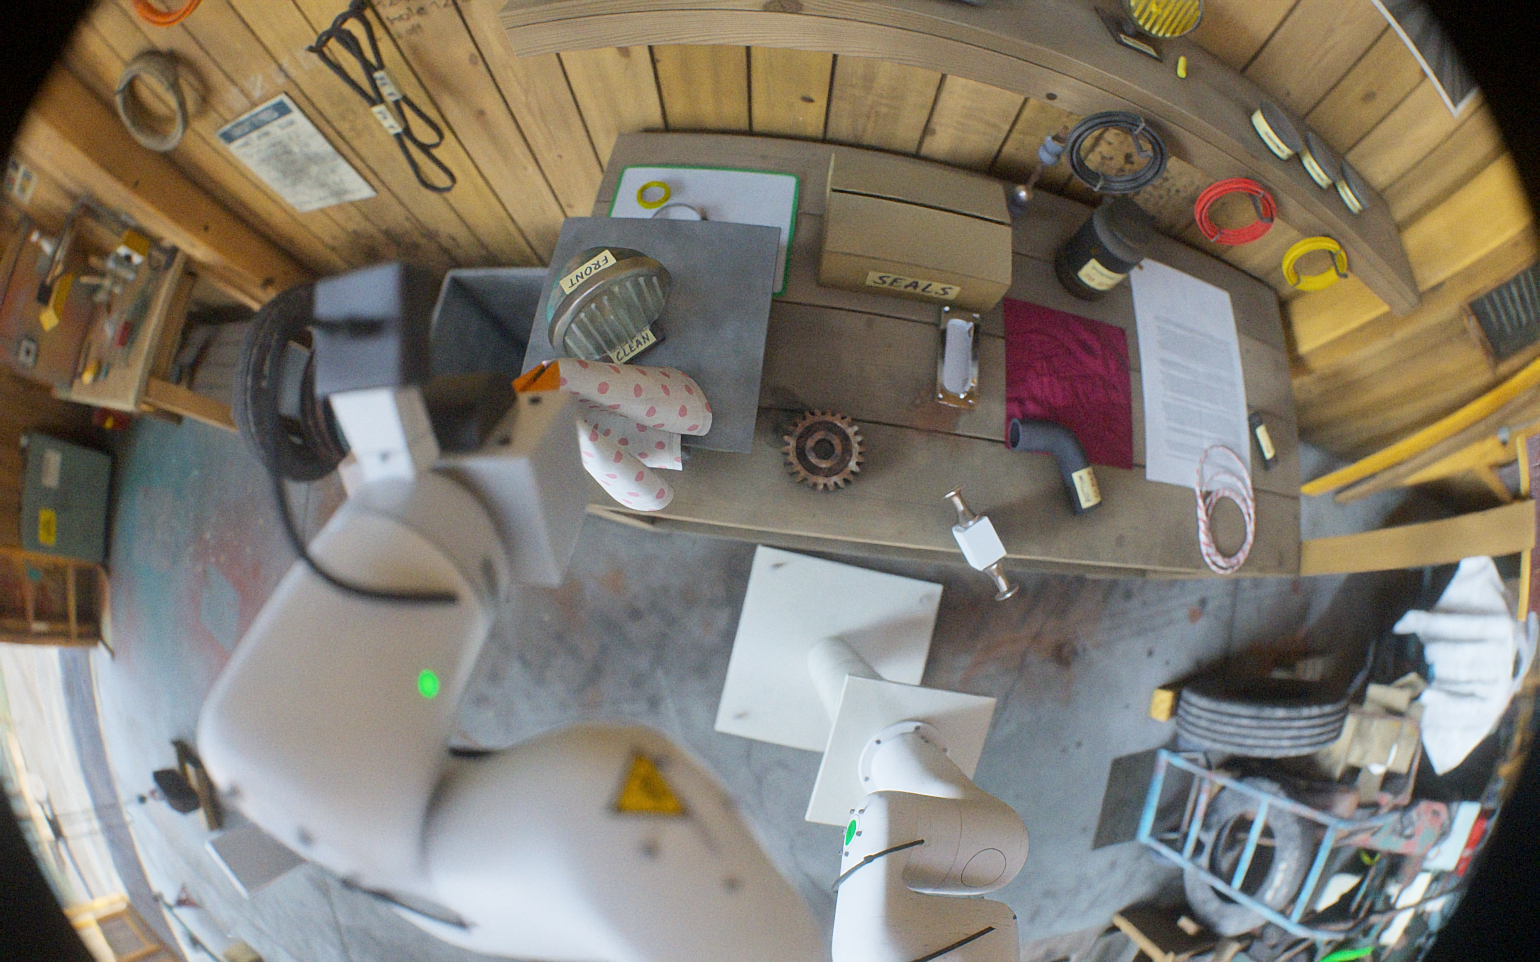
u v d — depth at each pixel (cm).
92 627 142.4
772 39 42.8
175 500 162.4
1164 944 102.9
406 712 12.0
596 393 41.3
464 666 15.7
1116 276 68.8
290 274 127.5
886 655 153.2
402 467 17.0
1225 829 127.2
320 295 14.1
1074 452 70.6
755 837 14.2
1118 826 142.0
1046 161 63.2
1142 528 73.6
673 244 61.8
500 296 125.1
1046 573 157.2
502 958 135.7
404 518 15.8
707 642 155.4
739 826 13.7
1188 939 101.2
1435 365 62.2
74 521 120.5
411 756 11.6
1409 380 78.5
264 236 110.2
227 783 7.3
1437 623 76.5
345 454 137.2
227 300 154.0
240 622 154.5
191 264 96.2
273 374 10.0
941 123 75.2
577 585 157.9
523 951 10.8
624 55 67.2
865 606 155.4
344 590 11.7
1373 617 148.3
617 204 81.4
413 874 11.2
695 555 159.0
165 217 64.8
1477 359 41.3
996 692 152.1
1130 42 36.5
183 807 113.1
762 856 13.7
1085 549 73.3
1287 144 32.3
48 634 88.5
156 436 167.9
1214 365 77.6
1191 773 144.2
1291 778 111.3
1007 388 76.7
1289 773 113.5
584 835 10.3
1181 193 70.7
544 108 79.2
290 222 105.7
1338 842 78.0
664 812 11.7
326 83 59.4
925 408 76.4
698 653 155.0
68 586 119.0
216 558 158.4
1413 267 37.8
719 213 80.8
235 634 153.6
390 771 10.5
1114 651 152.9
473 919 10.7
